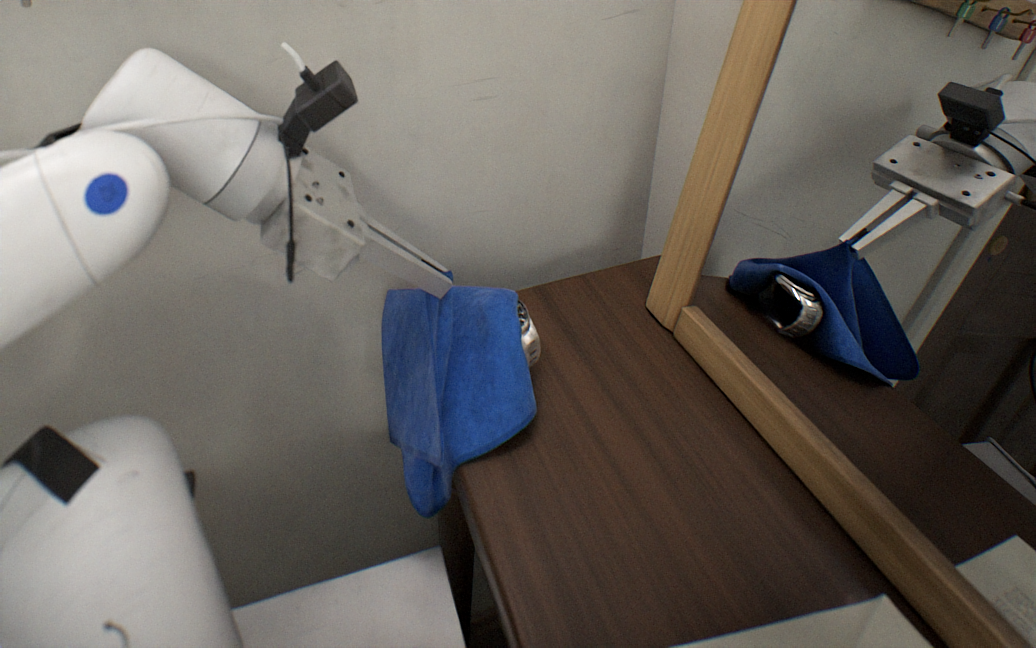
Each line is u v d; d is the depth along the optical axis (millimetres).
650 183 655
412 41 520
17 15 428
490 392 431
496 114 569
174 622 210
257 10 474
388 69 523
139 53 354
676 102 599
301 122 375
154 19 455
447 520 555
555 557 351
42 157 255
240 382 589
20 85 444
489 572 353
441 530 570
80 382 540
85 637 202
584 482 391
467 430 421
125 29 451
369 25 504
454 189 584
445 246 604
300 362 602
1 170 245
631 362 478
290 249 321
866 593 328
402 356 490
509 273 641
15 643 207
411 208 578
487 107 564
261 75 492
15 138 455
